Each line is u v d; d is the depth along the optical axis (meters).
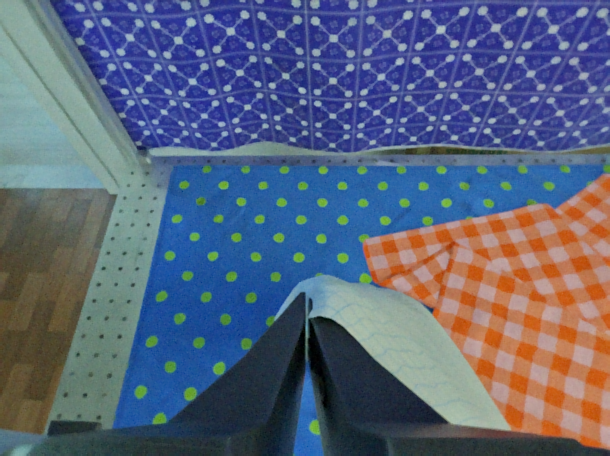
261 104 0.651
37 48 1.116
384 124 0.659
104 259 0.635
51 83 1.218
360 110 0.624
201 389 0.533
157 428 0.059
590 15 0.488
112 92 0.624
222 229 0.648
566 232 0.590
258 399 0.075
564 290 0.567
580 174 0.660
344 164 0.698
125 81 0.610
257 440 0.062
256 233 0.641
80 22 0.528
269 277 0.604
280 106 0.645
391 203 0.654
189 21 0.519
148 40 0.545
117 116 0.649
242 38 0.551
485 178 0.667
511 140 0.673
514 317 0.547
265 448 0.068
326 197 0.666
